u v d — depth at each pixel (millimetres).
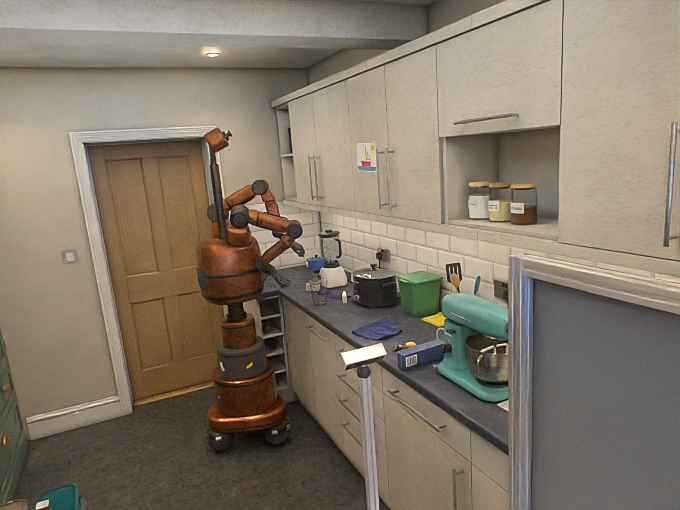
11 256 3205
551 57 1448
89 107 3255
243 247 2823
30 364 3356
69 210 3304
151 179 3670
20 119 3104
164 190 3731
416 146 2141
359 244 3506
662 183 1216
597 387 1008
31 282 3278
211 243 2829
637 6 1203
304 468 2876
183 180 3779
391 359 2110
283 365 3585
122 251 3675
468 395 1757
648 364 898
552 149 1858
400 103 2199
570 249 1496
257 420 2993
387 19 2335
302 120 3279
